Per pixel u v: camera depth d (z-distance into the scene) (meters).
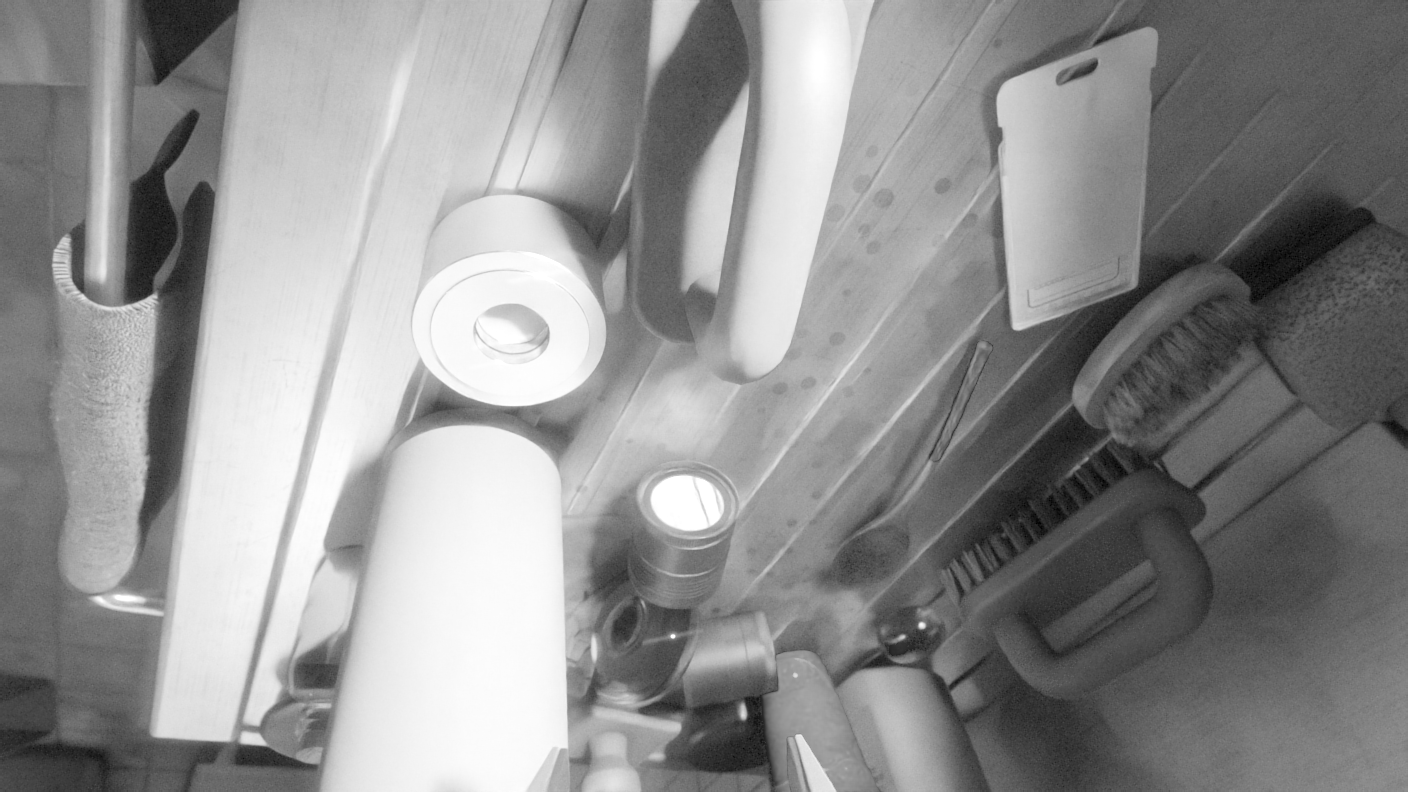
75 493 0.384
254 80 0.242
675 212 0.250
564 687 0.276
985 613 0.458
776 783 0.474
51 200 1.070
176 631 0.415
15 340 1.201
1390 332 0.349
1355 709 0.427
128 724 1.945
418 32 0.243
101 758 2.030
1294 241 0.360
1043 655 0.437
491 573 0.273
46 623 1.646
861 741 0.534
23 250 1.110
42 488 1.402
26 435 1.321
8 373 1.237
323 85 0.246
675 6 0.209
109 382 0.342
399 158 0.269
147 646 1.750
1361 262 0.335
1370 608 0.433
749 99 0.183
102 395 0.345
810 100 0.175
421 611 0.256
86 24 0.301
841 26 0.177
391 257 0.294
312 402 0.328
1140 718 0.530
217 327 0.297
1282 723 0.456
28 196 1.061
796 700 0.500
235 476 0.349
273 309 0.296
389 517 0.294
